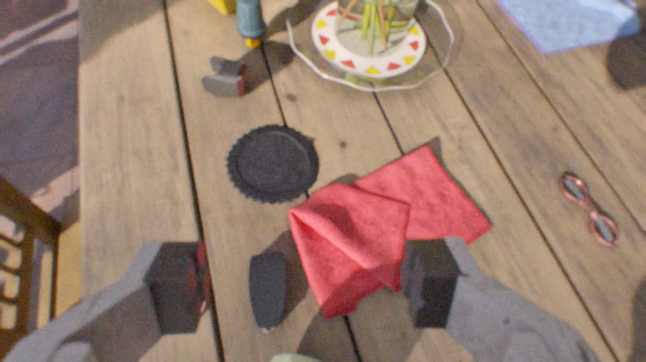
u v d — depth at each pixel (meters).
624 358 0.417
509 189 0.513
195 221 0.456
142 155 0.492
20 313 0.624
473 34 0.654
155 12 0.621
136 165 0.485
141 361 0.380
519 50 0.644
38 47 1.575
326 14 0.645
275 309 0.399
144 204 0.460
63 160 1.337
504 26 0.672
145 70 0.561
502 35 0.666
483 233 0.475
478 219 0.482
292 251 0.447
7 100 1.438
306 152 0.512
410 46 0.623
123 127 0.510
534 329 0.076
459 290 0.091
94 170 0.477
